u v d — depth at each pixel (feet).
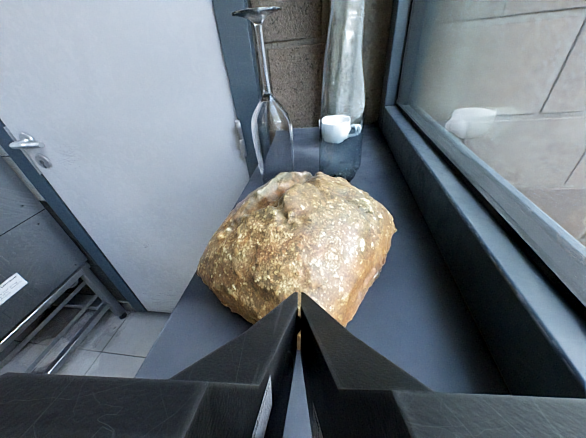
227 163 2.567
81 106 2.421
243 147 2.358
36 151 2.841
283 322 0.221
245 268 0.548
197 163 2.621
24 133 2.698
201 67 2.052
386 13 1.548
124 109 2.374
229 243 0.596
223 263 0.585
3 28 2.094
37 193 3.292
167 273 3.944
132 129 2.491
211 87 2.136
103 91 2.298
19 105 2.515
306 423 0.474
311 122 2.236
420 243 0.837
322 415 0.172
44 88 2.365
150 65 2.101
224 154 2.509
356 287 0.542
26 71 2.290
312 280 0.495
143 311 4.804
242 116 2.222
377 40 1.636
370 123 1.957
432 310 0.638
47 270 3.385
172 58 2.043
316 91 2.076
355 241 0.565
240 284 0.553
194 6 1.811
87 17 1.954
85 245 3.767
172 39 1.960
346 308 0.524
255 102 2.133
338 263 0.523
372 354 0.169
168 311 4.709
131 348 4.252
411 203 1.031
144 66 2.112
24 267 3.130
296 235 0.539
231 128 2.332
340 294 0.512
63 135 2.655
